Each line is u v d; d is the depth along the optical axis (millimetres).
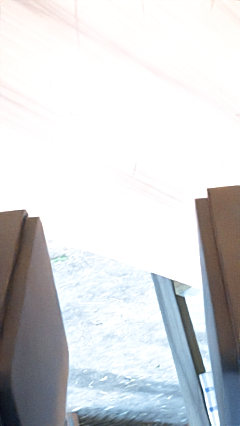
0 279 103
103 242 410
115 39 271
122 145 331
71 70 280
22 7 248
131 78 292
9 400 89
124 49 277
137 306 2797
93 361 3234
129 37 272
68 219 378
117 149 333
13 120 298
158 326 3039
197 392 1897
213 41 284
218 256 103
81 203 367
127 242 416
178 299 2011
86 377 3413
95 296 2614
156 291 2042
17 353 93
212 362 118
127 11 260
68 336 2905
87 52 274
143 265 448
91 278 2482
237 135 346
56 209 367
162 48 281
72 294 2560
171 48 282
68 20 258
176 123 326
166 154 346
